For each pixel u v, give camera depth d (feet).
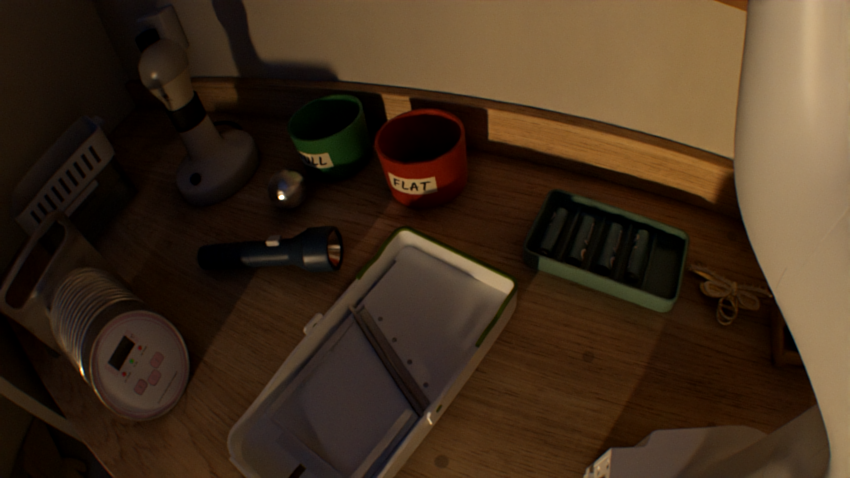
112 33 1.986
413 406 1.008
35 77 1.629
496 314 1.071
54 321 0.999
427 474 0.949
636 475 0.653
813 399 0.810
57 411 1.299
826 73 0.195
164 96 1.339
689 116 1.119
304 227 1.478
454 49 1.338
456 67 1.393
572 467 0.902
